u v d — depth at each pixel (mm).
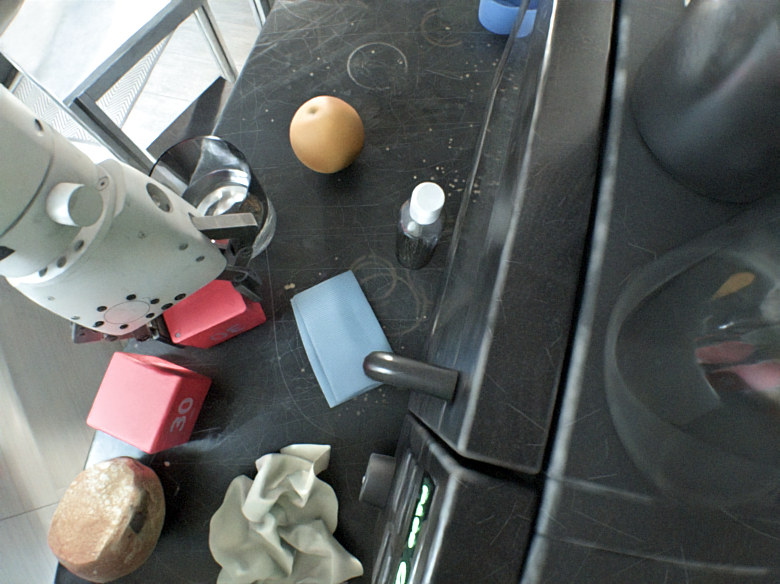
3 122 148
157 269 251
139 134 1460
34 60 634
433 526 132
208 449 375
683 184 151
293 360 394
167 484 367
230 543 334
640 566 122
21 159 157
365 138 445
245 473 371
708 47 112
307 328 394
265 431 379
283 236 420
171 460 372
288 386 388
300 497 343
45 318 686
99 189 211
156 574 349
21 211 163
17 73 1528
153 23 661
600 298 141
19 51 640
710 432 131
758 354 137
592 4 172
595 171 154
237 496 353
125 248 224
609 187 151
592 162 154
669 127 138
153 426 318
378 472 305
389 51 470
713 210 149
